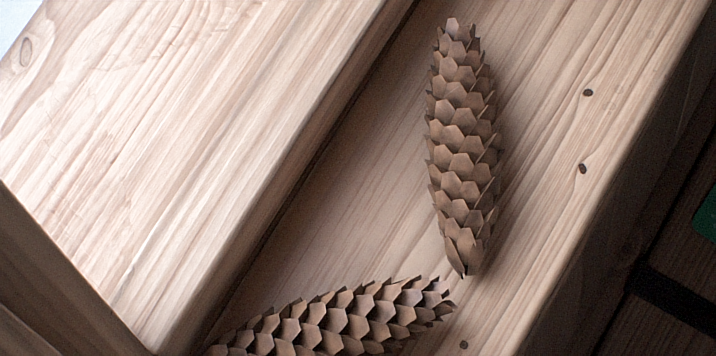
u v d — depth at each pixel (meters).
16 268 0.335
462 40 0.567
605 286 1.147
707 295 1.143
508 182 0.581
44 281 0.359
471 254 0.552
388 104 0.591
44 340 0.354
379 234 0.576
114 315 0.435
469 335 0.564
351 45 0.546
